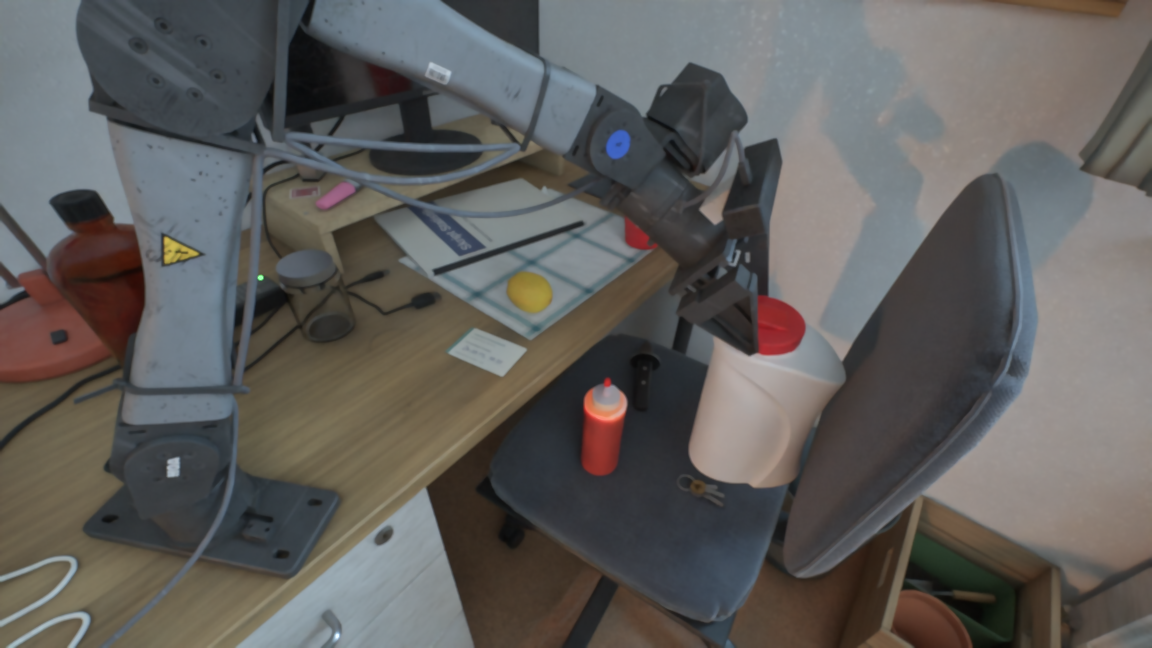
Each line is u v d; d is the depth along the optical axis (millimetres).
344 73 643
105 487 440
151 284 267
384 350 593
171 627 361
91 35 197
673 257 460
